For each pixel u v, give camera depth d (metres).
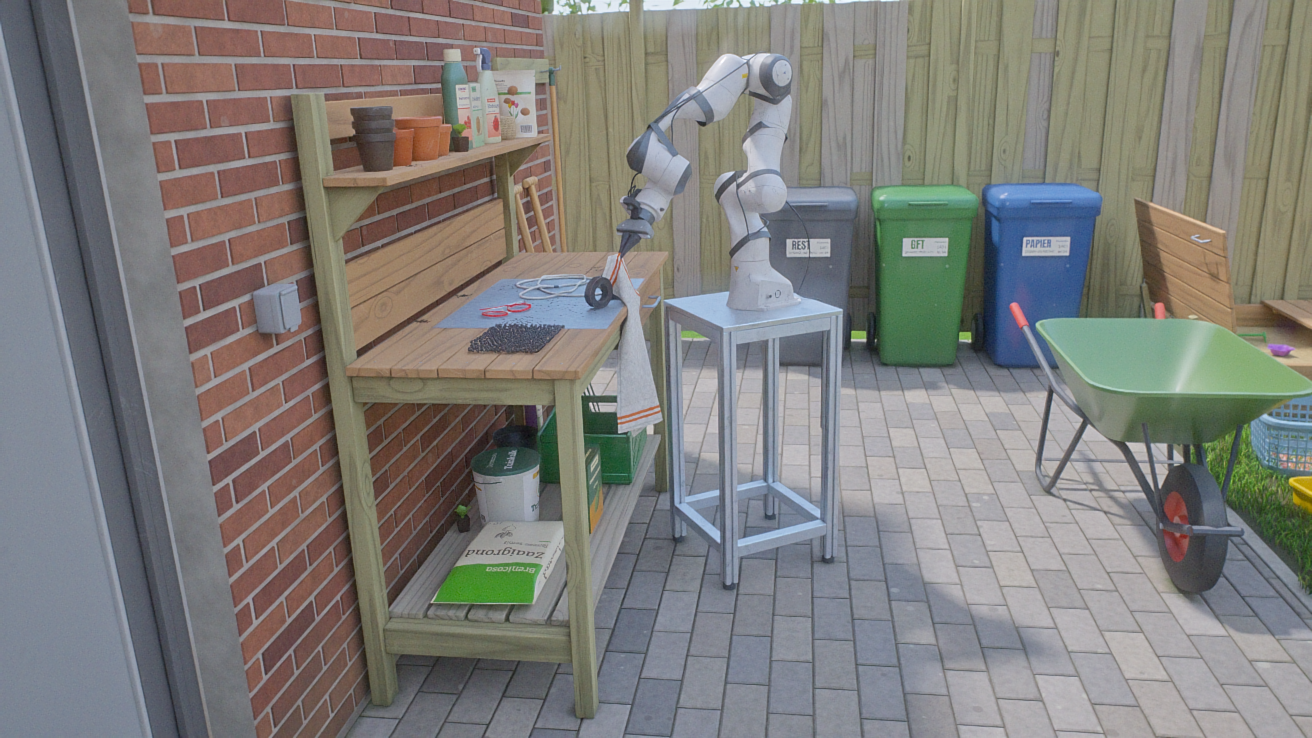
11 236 1.503
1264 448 3.558
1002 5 4.881
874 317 5.232
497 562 2.479
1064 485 3.534
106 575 1.717
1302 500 3.270
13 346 1.509
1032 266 4.695
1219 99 4.877
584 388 2.216
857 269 5.372
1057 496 3.447
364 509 2.257
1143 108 4.937
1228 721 2.256
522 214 3.584
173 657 1.846
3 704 1.497
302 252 2.091
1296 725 2.243
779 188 2.702
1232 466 2.769
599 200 5.461
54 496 1.595
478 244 3.106
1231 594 2.786
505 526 2.666
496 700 2.417
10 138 1.499
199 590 1.858
